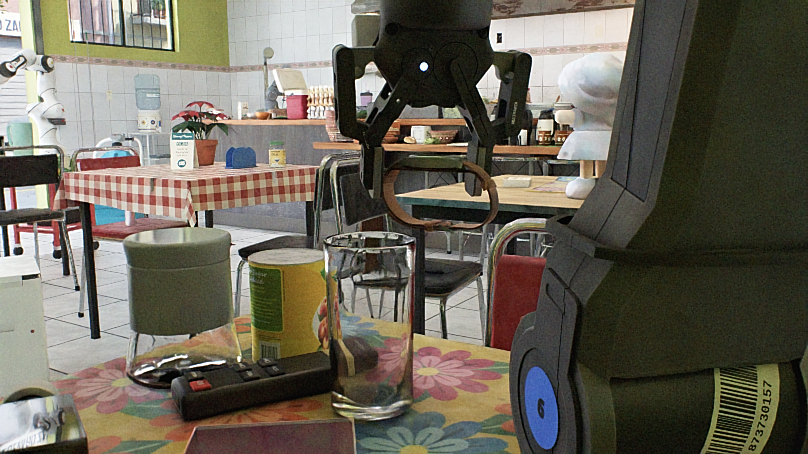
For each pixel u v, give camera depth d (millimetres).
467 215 1957
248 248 2793
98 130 7538
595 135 1842
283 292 636
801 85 172
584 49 6537
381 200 2535
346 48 450
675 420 203
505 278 979
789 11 163
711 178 177
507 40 6938
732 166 177
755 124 174
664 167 181
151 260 588
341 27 8007
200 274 601
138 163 3611
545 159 3921
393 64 461
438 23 434
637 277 187
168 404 573
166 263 589
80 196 2930
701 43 167
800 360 213
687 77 171
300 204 5765
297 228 5816
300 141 5674
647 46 185
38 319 2351
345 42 8005
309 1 8206
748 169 179
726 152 175
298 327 644
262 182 2883
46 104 4882
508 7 6878
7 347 2313
